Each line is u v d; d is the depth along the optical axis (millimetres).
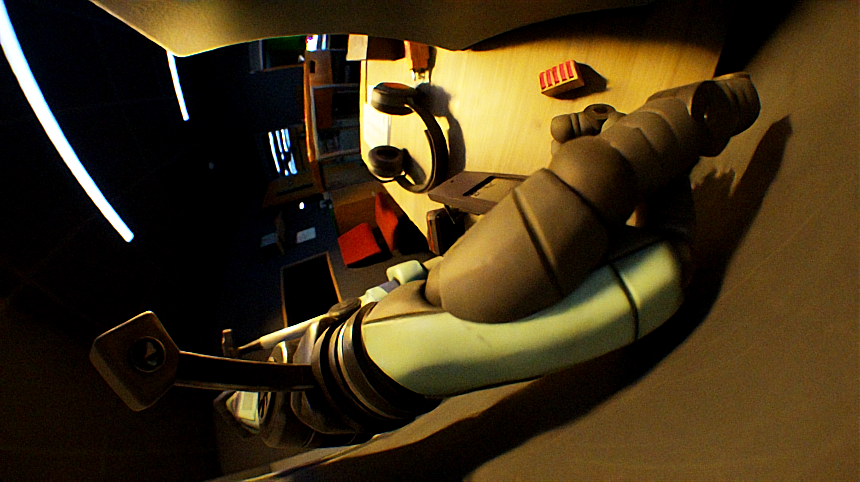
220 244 1339
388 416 52
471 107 196
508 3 67
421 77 247
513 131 166
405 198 437
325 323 81
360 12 72
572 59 86
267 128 2001
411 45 195
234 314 1035
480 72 164
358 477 63
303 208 2248
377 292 537
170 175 577
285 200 2209
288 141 7677
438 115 249
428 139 232
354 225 2056
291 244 1835
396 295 59
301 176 2779
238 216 1915
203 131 992
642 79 60
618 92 77
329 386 57
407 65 265
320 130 1202
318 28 76
